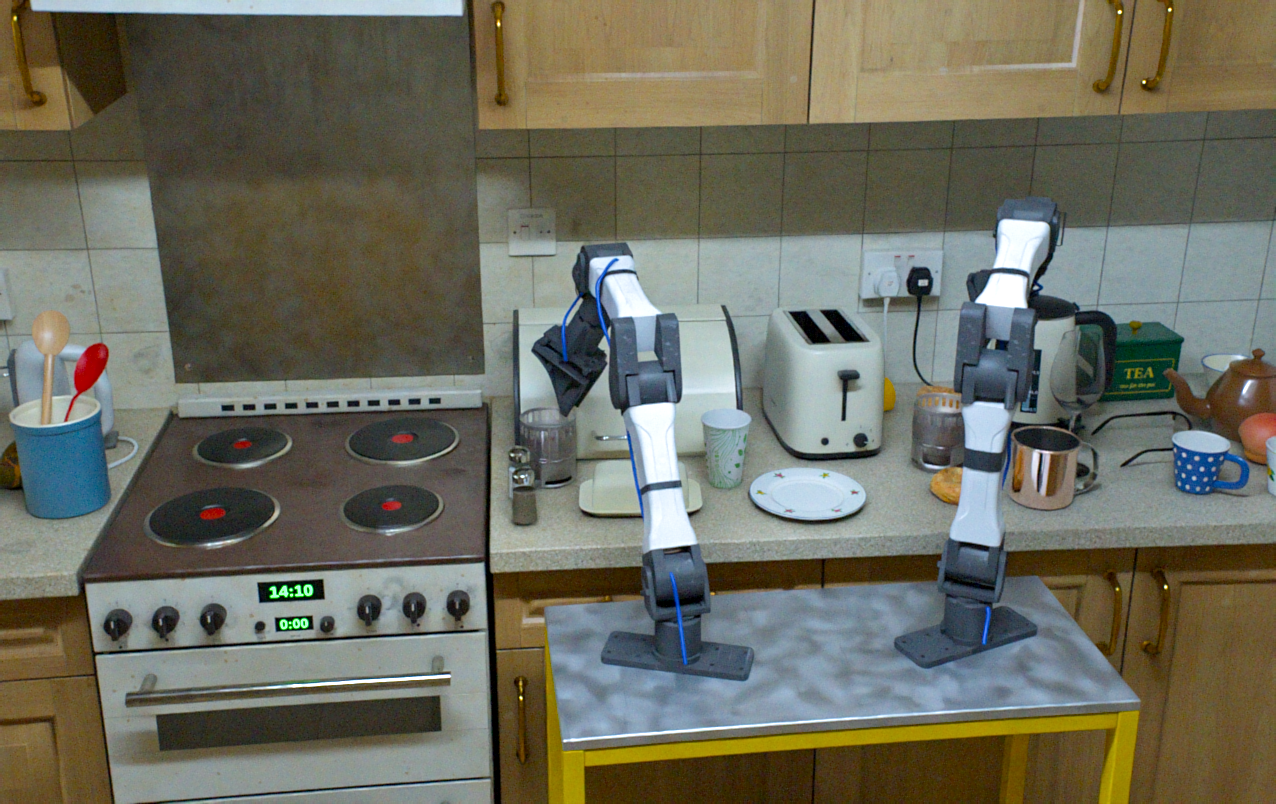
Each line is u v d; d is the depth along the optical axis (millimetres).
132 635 2036
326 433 2455
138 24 2317
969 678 1864
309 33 2344
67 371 2514
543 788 2232
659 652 1877
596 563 2063
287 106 2382
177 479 2282
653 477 1878
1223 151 2572
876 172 2523
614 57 2093
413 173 2441
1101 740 2298
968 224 2574
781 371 2363
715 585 2140
